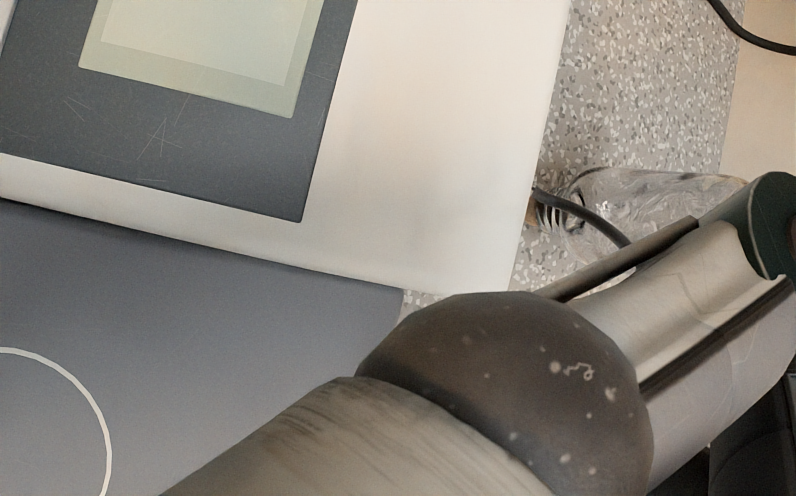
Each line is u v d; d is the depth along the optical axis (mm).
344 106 163
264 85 156
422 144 175
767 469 55
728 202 61
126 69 148
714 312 52
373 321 237
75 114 146
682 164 355
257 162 158
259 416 218
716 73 365
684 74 348
